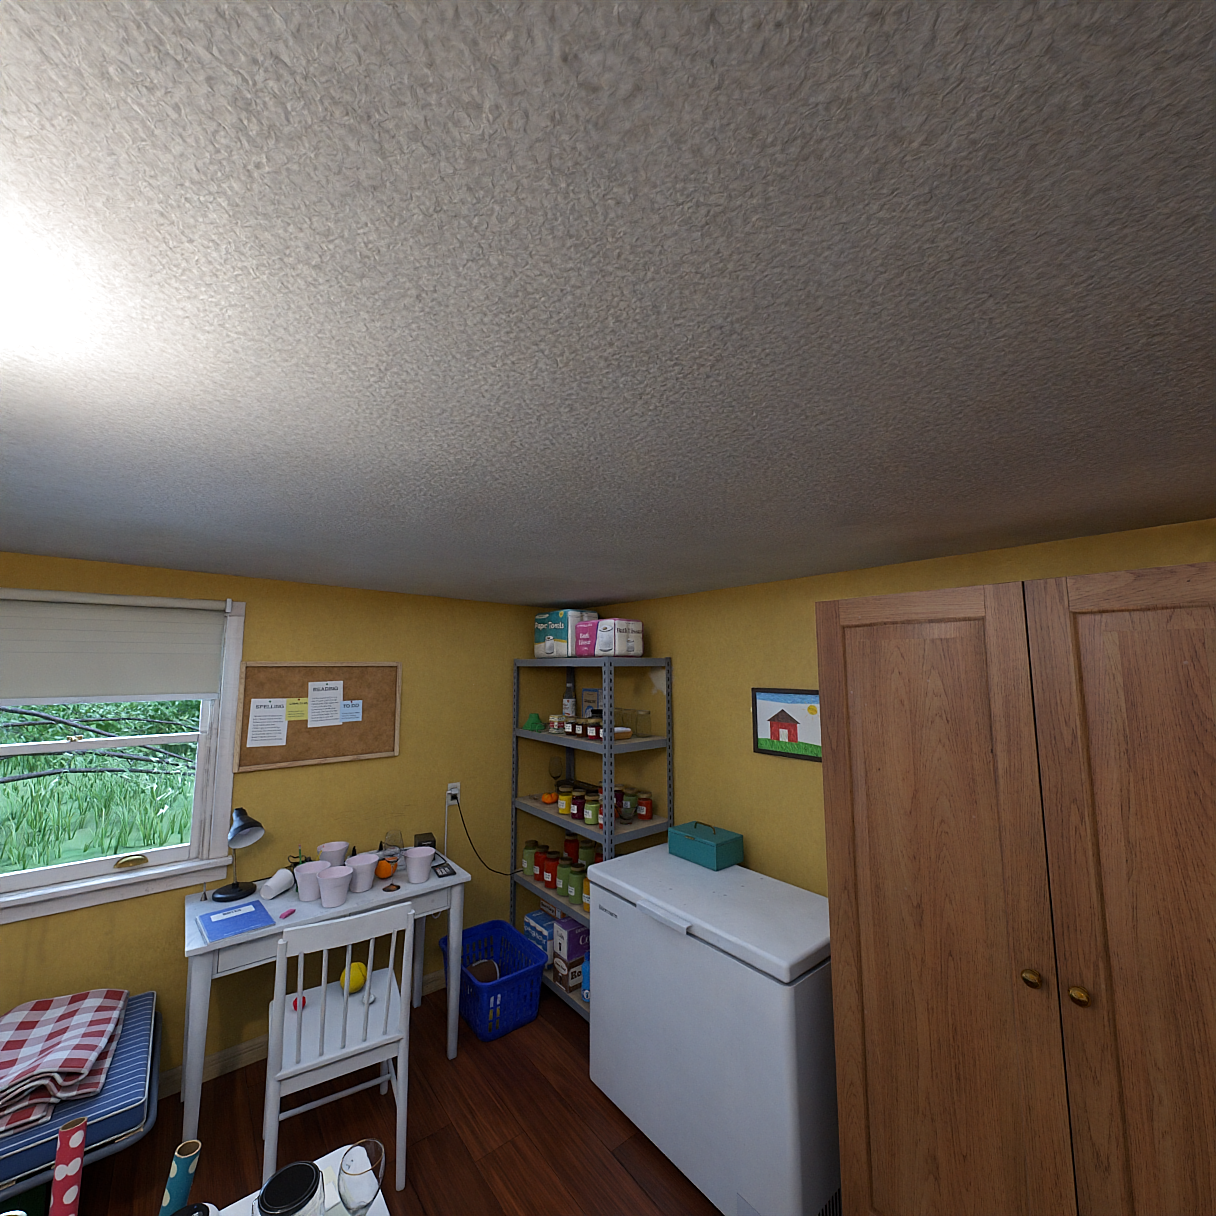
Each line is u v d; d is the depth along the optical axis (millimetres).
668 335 636
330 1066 1665
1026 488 1127
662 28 334
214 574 2311
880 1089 1287
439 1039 2378
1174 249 498
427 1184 1715
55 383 767
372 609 2708
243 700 2321
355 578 2382
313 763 2466
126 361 709
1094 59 347
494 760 3057
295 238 501
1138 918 965
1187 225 471
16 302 596
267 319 619
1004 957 1119
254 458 1031
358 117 390
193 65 358
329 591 2590
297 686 2459
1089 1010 1006
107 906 2017
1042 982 1063
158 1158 1807
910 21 328
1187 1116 904
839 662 1434
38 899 1875
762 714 2281
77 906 1958
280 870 2193
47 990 1903
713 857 2138
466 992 2468
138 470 1104
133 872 2074
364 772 2620
